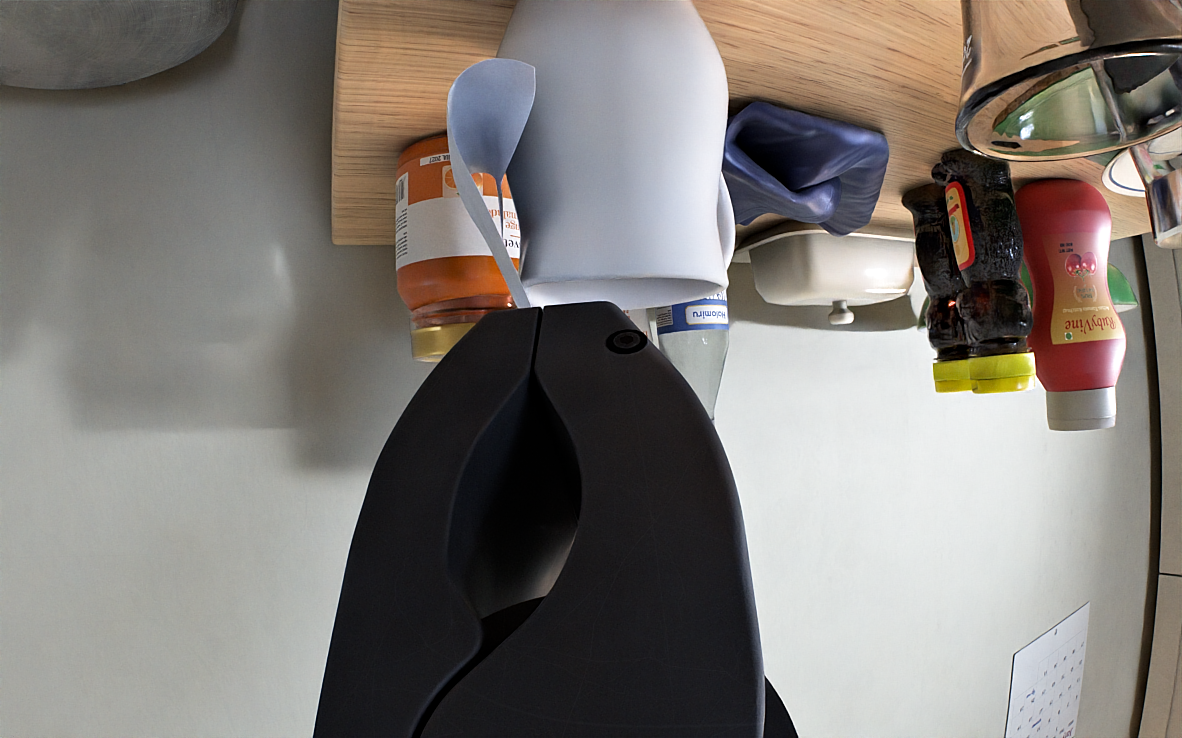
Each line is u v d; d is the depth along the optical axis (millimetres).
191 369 455
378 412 513
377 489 102
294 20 508
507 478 123
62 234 416
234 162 481
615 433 106
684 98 160
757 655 77
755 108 269
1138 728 1082
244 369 472
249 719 438
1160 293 1078
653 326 620
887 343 750
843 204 384
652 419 107
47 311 407
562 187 161
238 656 443
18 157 401
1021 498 855
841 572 689
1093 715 963
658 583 85
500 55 172
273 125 496
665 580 86
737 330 659
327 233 509
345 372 505
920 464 758
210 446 455
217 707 429
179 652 423
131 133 445
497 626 96
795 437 677
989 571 810
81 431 412
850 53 230
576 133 158
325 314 503
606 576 87
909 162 359
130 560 417
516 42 165
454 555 96
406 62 223
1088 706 951
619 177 158
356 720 75
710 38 171
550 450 142
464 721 75
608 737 72
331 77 519
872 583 709
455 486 101
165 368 446
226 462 459
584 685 77
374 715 76
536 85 160
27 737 353
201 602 437
